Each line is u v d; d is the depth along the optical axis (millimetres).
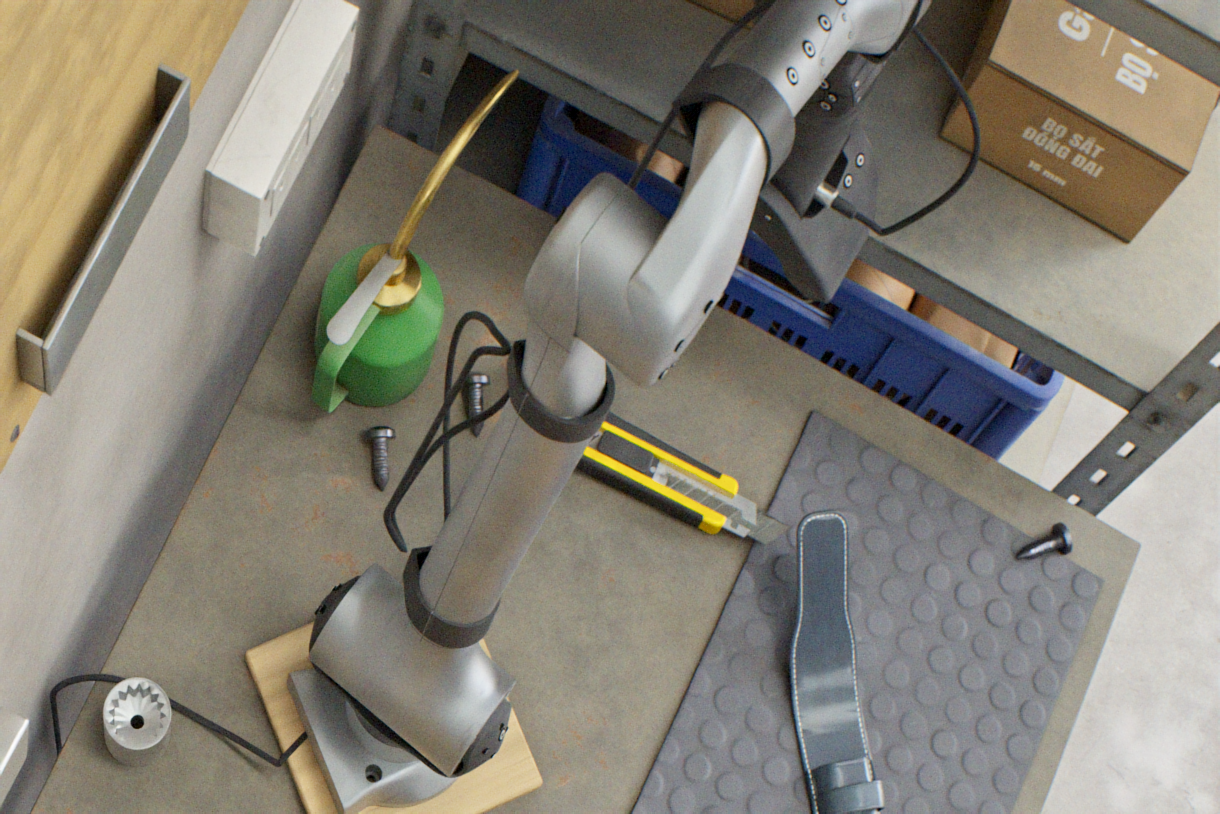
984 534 1542
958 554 1539
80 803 1510
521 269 1581
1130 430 1504
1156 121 1389
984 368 1677
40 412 1169
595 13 1510
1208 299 1474
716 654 1525
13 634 1363
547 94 1923
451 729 1372
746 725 1516
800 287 1422
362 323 1461
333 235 1586
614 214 1070
